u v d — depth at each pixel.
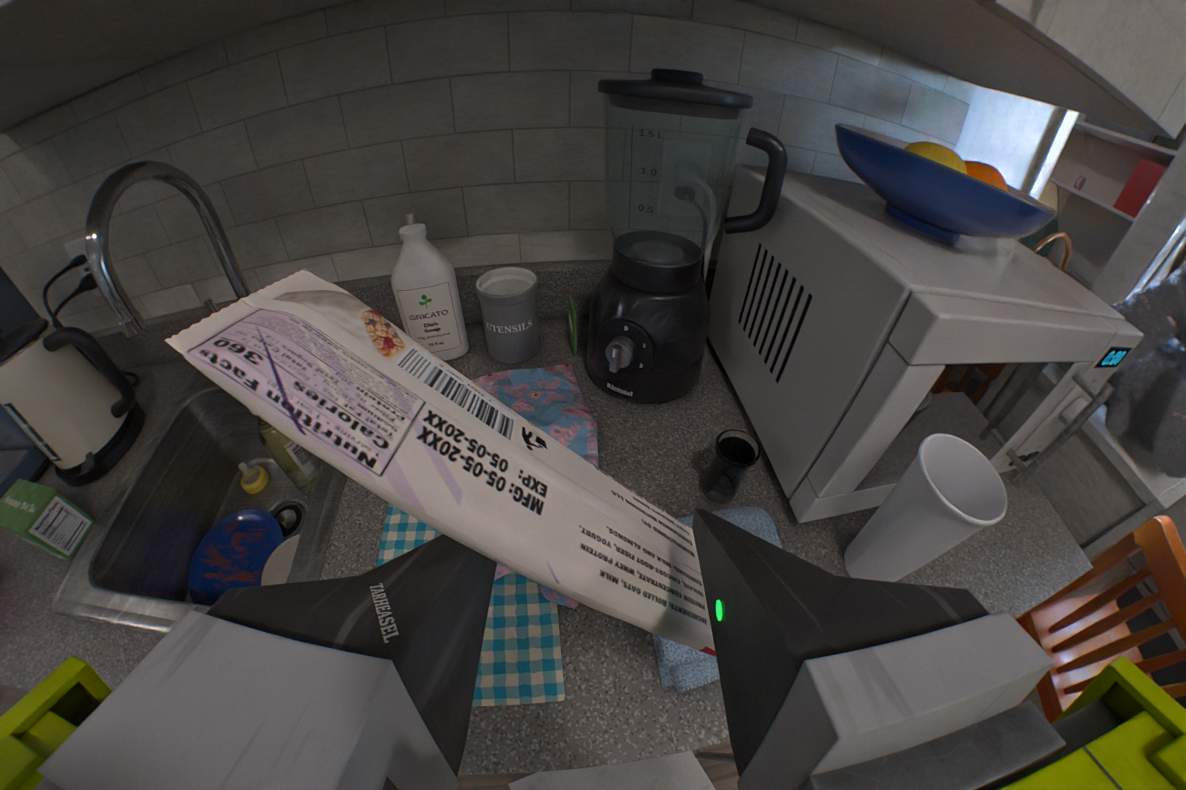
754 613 0.059
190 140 0.355
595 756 0.249
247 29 0.285
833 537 0.387
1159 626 0.328
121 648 0.234
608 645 0.314
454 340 0.548
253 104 0.354
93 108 0.272
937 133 0.478
